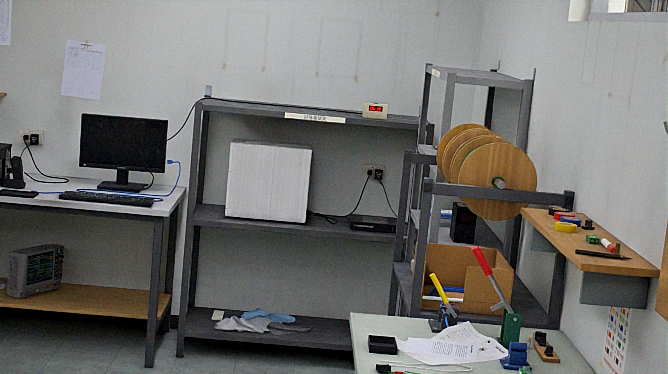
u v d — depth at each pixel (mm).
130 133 5721
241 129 5997
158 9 5889
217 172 6030
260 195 5660
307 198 6063
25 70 5924
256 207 5669
